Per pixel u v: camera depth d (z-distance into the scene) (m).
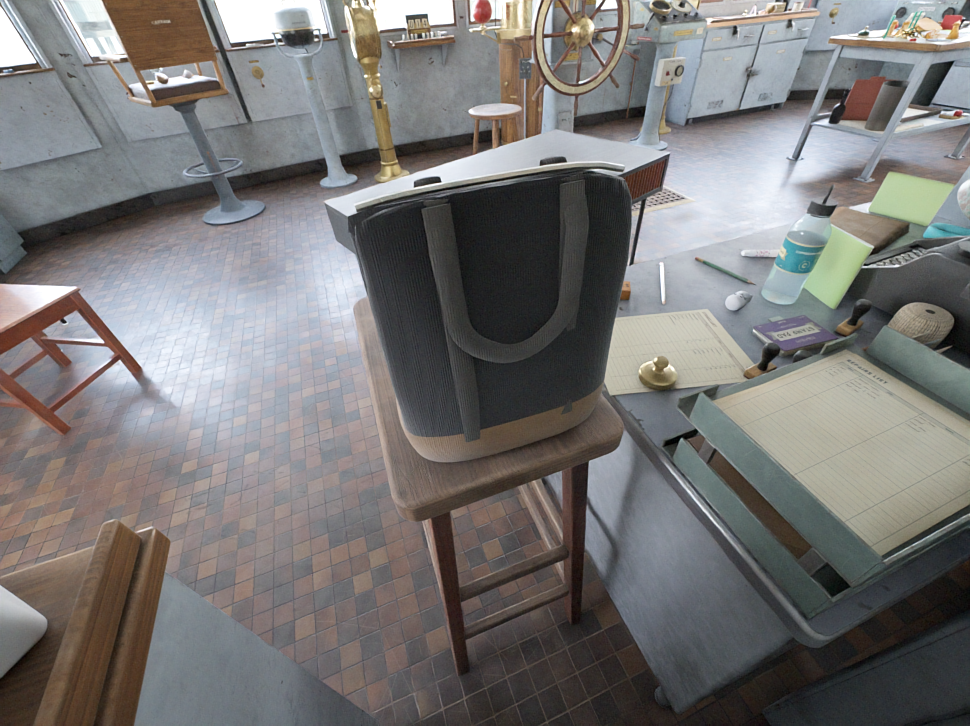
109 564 0.304
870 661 0.657
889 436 0.510
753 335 0.815
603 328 0.457
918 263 0.757
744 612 0.570
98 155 3.286
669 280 0.978
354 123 4.082
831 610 0.461
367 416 1.693
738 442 0.480
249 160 3.837
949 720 0.557
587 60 3.287
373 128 4.173
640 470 0.728
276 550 1.298
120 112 3.202
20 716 0.263
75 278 2.733
